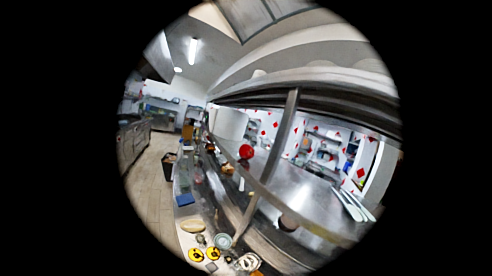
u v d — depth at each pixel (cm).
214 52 122.4
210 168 76.3
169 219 40.3
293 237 23.9
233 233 28.4
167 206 54.3
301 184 30.2
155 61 37.3
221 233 24.8
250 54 114.0
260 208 43.4
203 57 138.0
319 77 14.6
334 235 7.0
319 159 256.7
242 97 58.8
